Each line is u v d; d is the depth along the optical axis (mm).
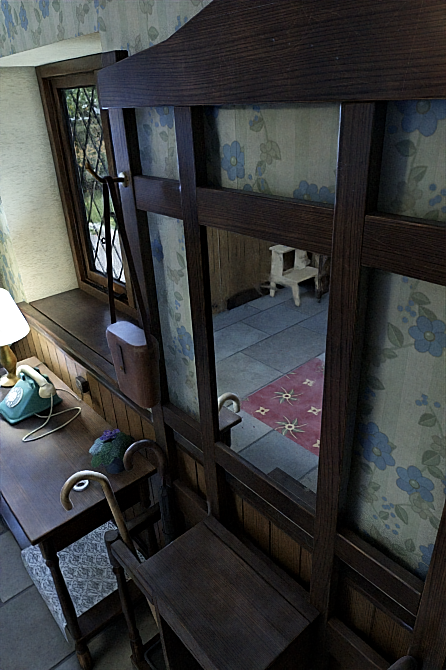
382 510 834
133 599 1707
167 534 1413
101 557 1870
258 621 988
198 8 763
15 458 1586
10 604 1909
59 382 2003
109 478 1482
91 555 1880
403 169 596
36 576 1808
